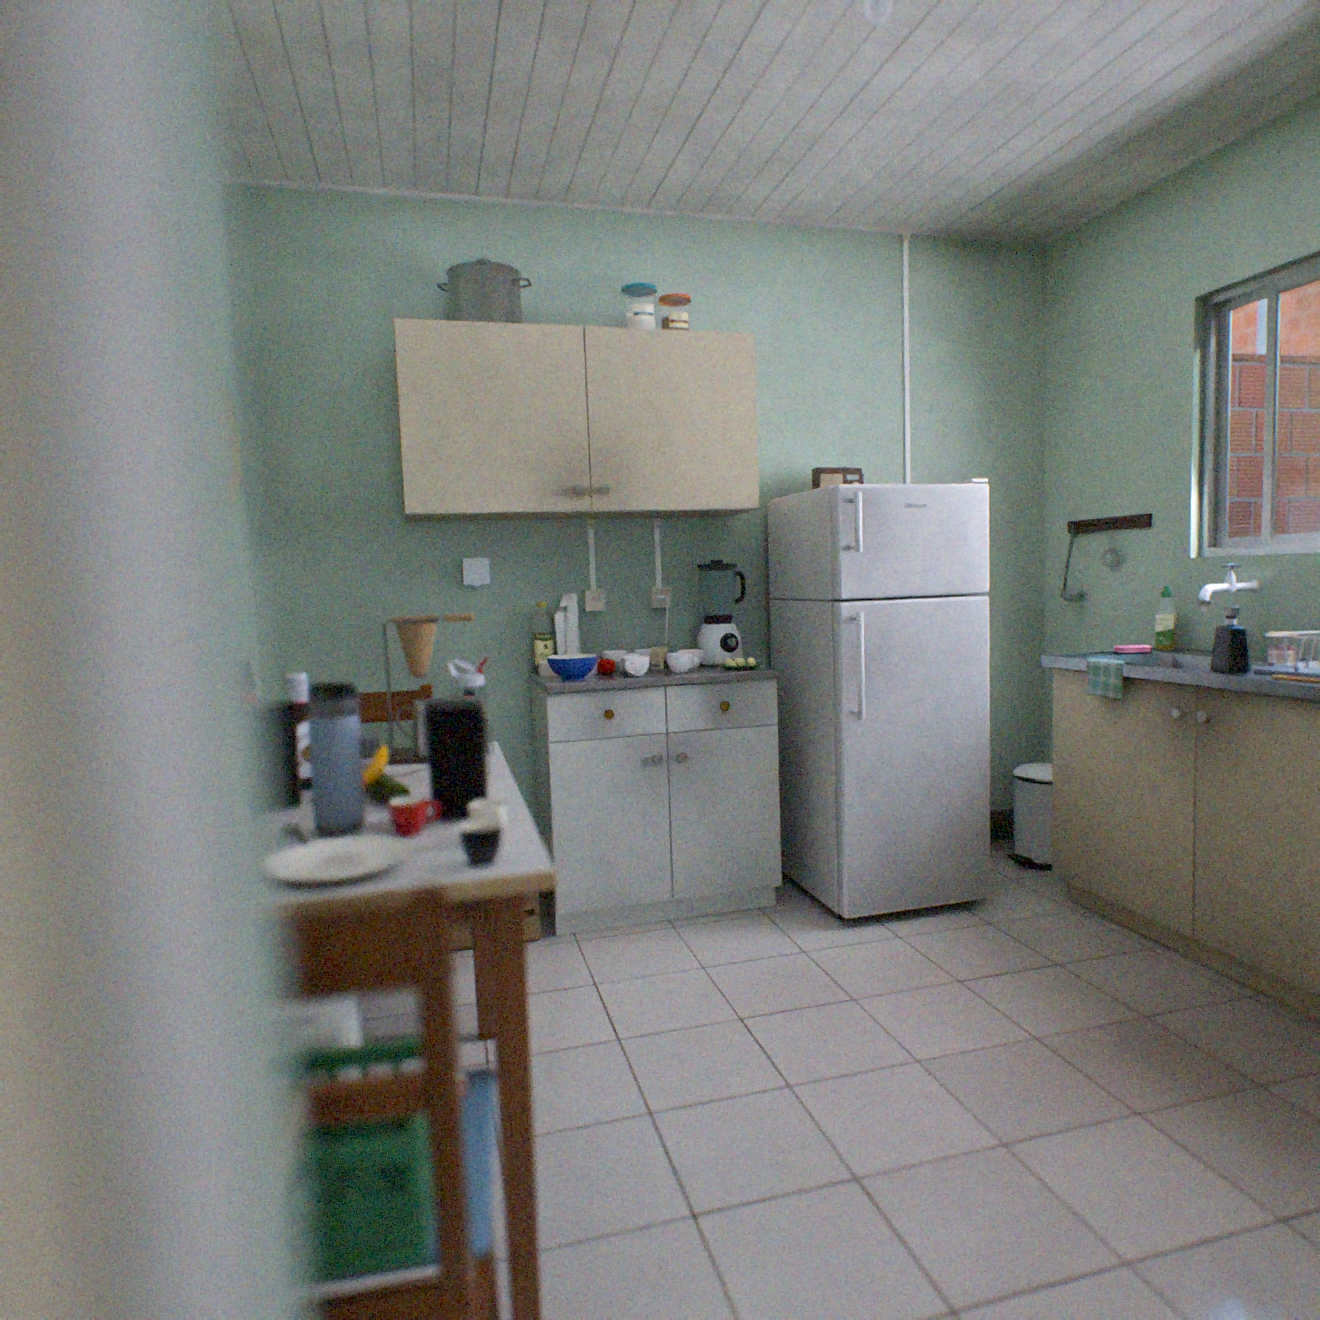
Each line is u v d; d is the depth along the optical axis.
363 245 2.983
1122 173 3.044
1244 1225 1.562
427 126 2.576
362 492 3.039
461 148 2.712
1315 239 2.571
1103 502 3.429
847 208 3.258
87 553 0.167
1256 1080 1.995
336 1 2.015
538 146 2.714
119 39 0.199
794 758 3.229
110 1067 0.175
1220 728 2.411
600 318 3.207
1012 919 2.955
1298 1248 1.507
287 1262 0.308
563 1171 1.769
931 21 2.163
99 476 0.171
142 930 0.181
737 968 2.657
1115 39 2.266
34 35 0.159
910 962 2.657
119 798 0.172
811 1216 1.621
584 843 2.892
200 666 0.238
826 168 2.929
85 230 0.171
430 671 3.143
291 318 2.941
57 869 0.170
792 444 3.436
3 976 0.117
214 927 0.237
